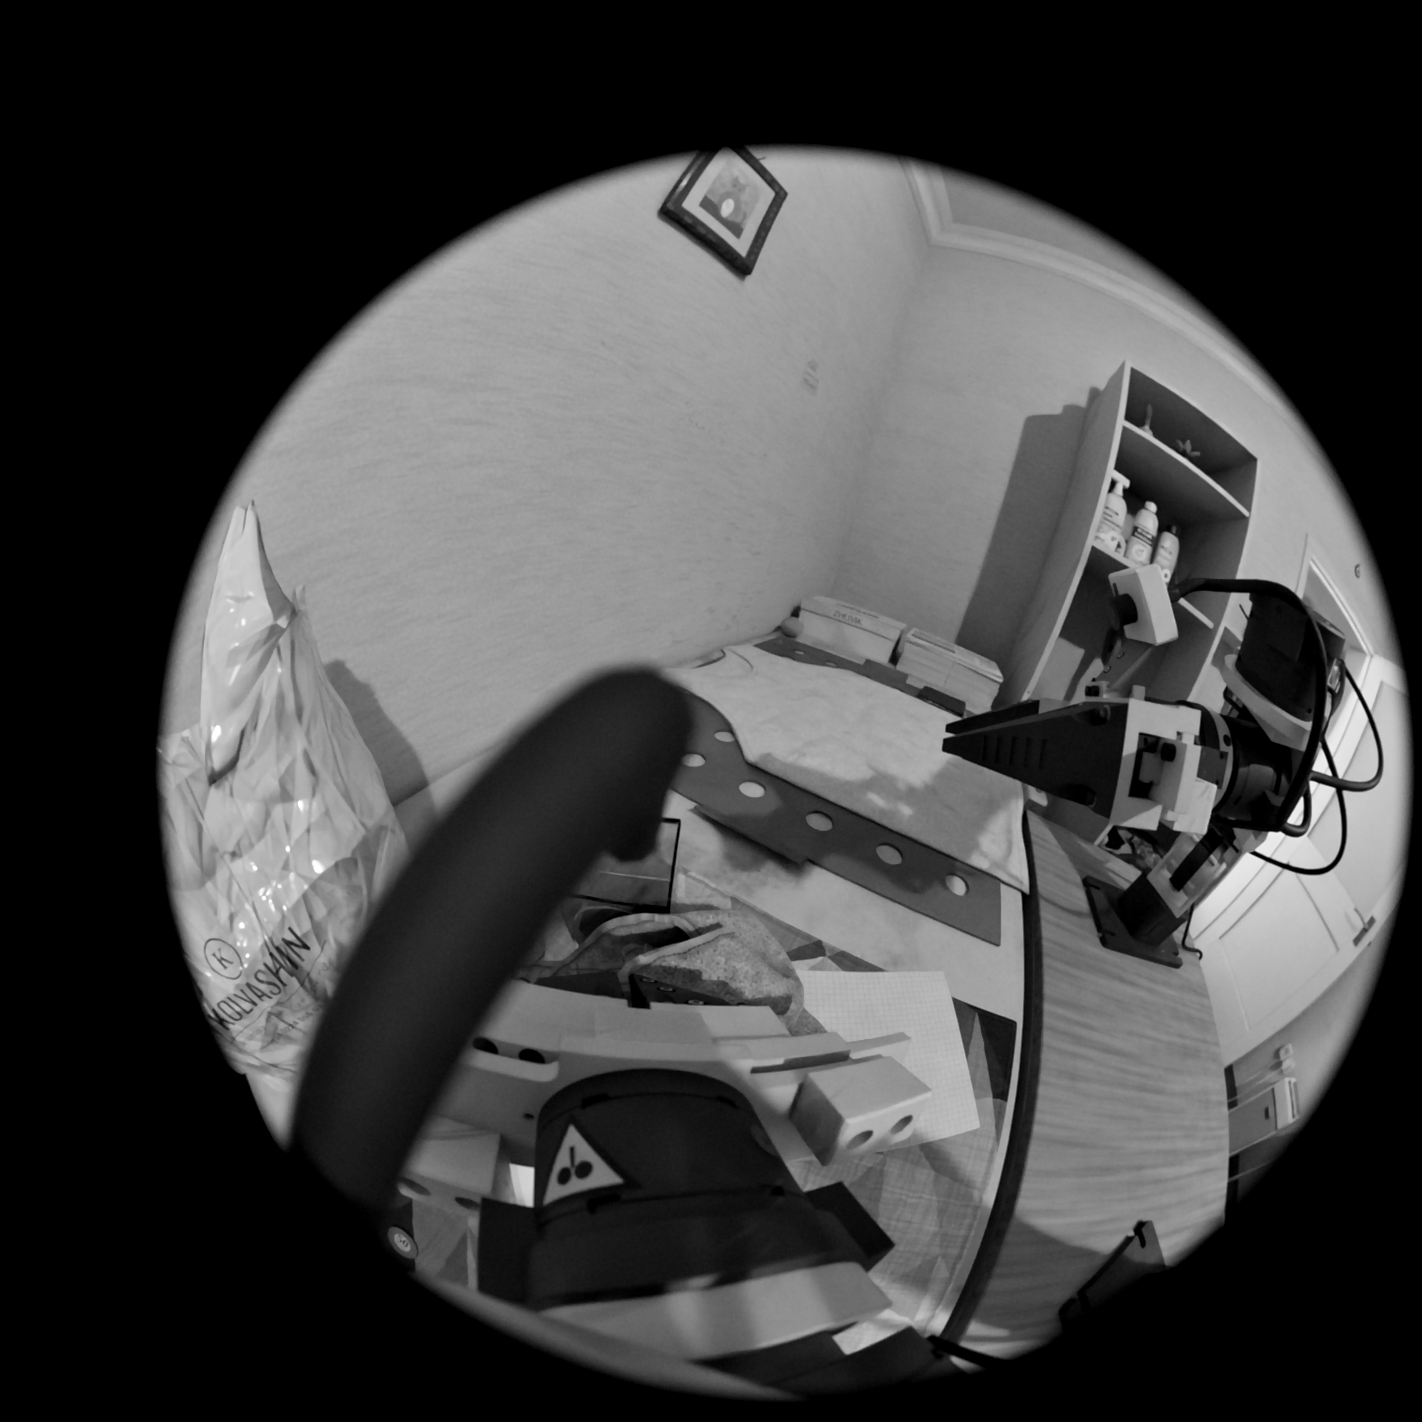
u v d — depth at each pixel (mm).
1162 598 97
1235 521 345
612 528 418
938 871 391
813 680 756
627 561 476
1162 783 76
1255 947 716
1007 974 295
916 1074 209
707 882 321
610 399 279
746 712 576
